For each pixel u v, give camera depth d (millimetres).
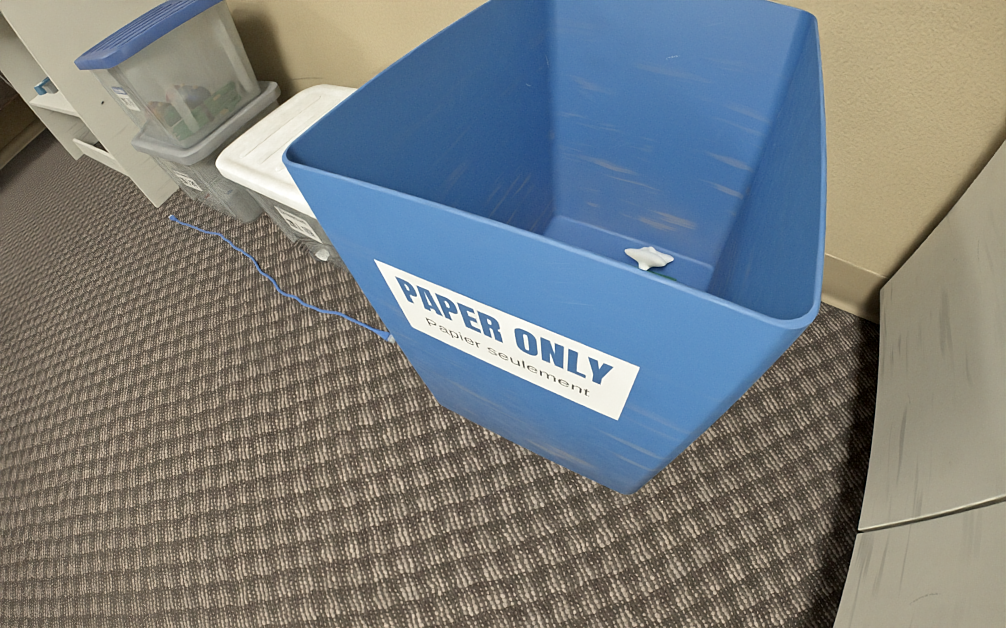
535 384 345
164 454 628
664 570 473
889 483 354
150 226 1019
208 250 913
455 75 393
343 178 234
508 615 465
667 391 242
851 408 547
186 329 783
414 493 566
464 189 494
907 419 367
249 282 832
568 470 563
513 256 211
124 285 895
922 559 254
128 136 905
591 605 461
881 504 351
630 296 188
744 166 534
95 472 613
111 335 804
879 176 452
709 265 716
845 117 426
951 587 207
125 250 978
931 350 363
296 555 525
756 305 268
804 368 595
